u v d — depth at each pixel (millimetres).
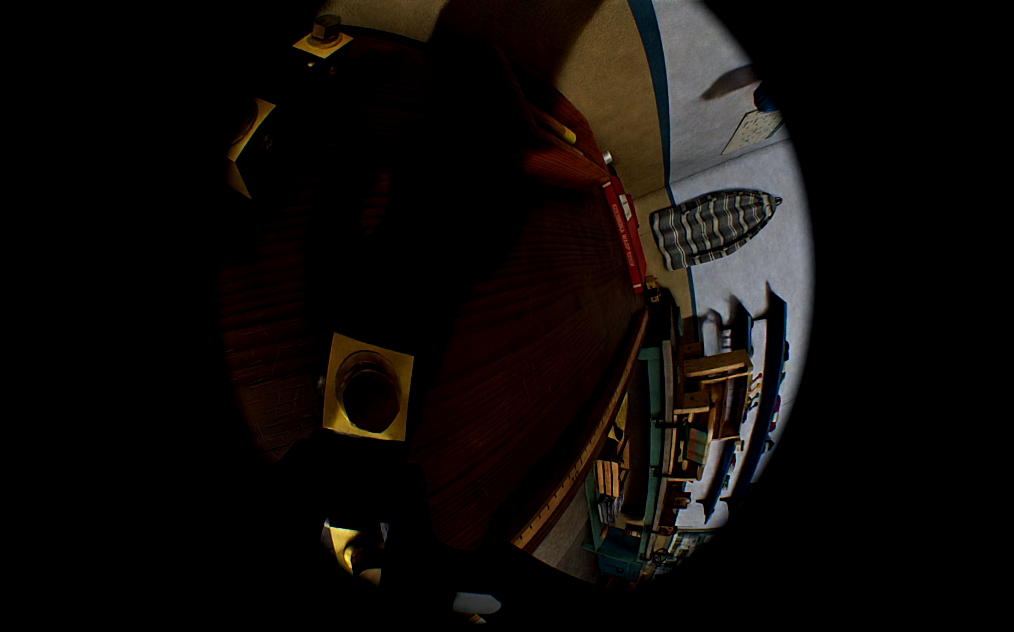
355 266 76
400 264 93
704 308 939
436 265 107
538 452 128
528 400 133
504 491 100
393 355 53
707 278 911
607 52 185
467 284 119
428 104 120
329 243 68
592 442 153
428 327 97
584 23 142
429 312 99
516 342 137
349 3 51
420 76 118
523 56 187
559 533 979
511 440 115
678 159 620
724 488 528
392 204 94
